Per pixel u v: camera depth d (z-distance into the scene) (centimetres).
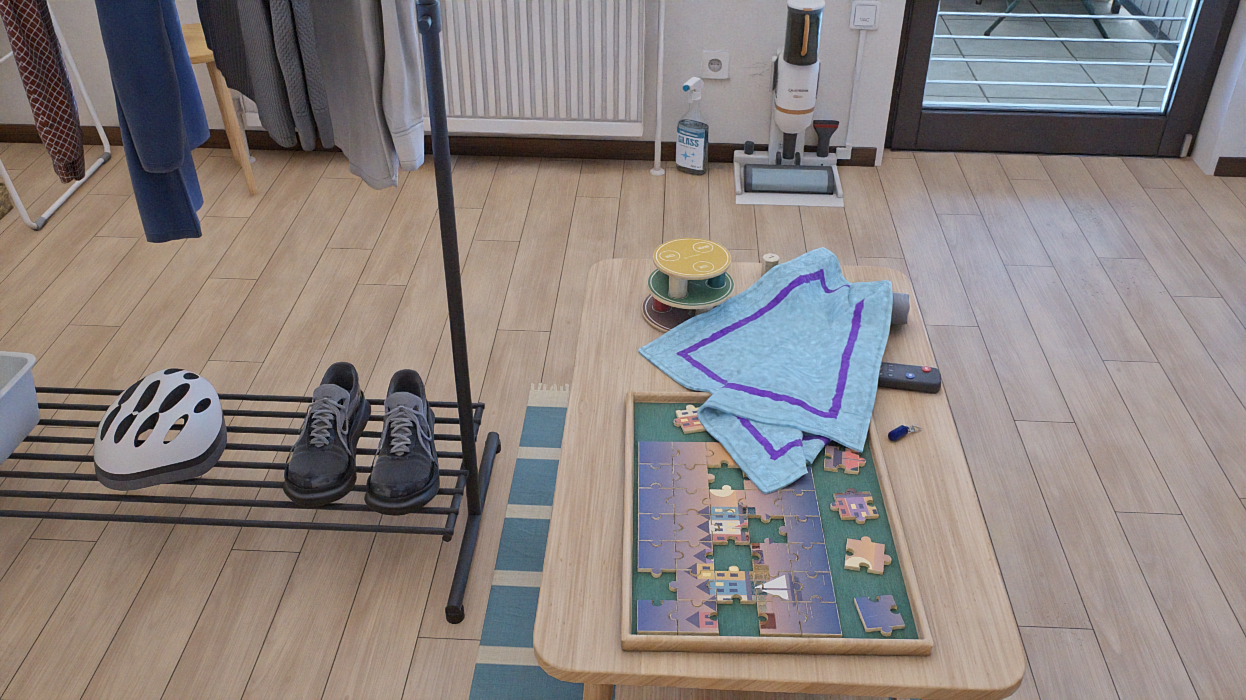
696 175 328.9
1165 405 239.2
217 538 204.7
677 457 150.5
